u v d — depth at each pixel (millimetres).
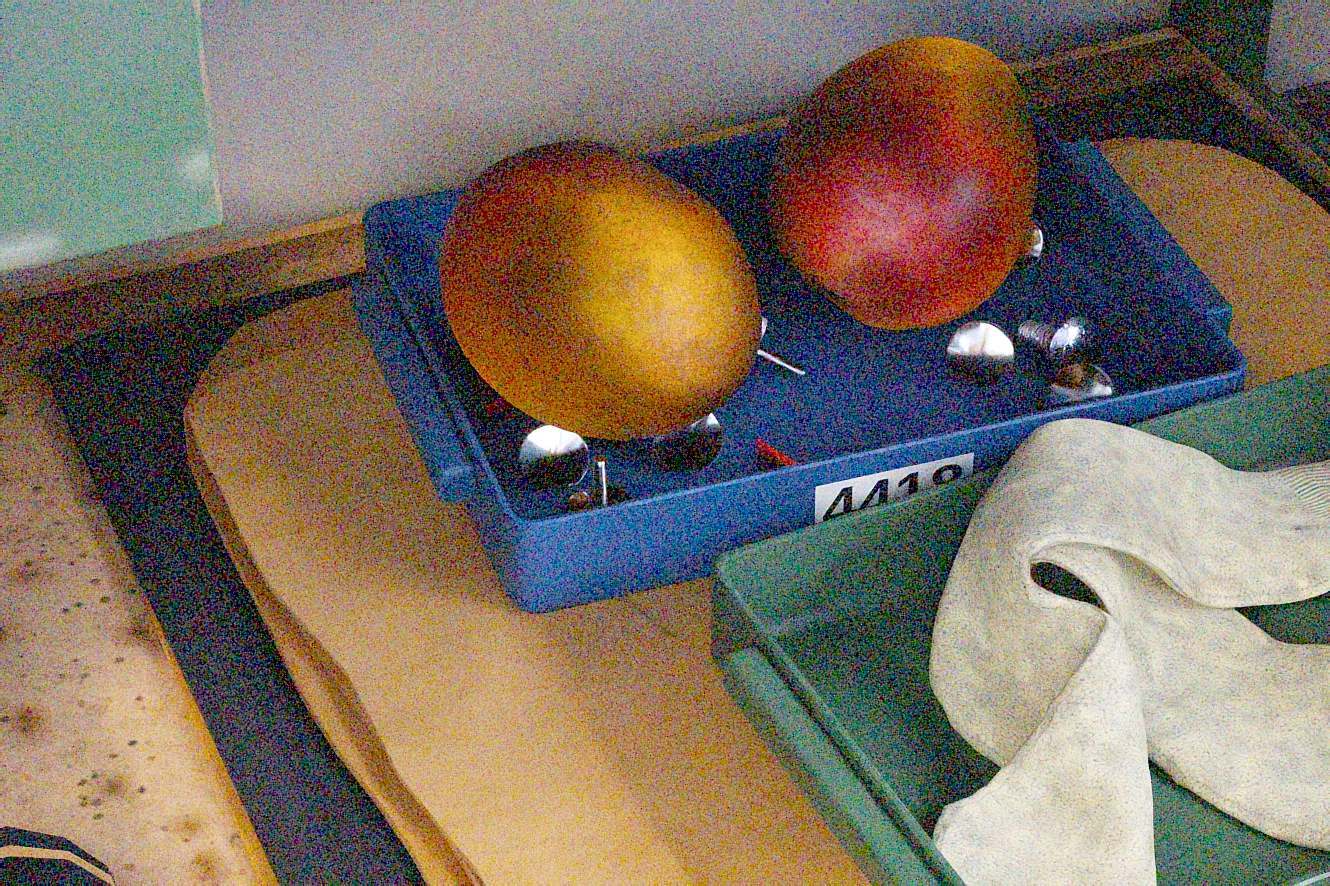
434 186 1617
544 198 1250
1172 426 1279
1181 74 1633
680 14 1616
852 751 1118
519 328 1246
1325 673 1198
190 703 1239
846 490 1266
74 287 1483
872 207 1332
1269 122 1594
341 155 1583
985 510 1216
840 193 1338
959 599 1222
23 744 1226
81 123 607
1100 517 1185
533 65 1598
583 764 1186
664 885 1134
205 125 618
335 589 1271
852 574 1244
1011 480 1218
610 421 1258
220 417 1366
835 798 1104
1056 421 1242
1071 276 1441
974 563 1220
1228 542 1242
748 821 1160
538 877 1138
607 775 1181
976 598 1217
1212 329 1328
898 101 1349
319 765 1203
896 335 1404
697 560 1262
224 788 1199
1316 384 1305
